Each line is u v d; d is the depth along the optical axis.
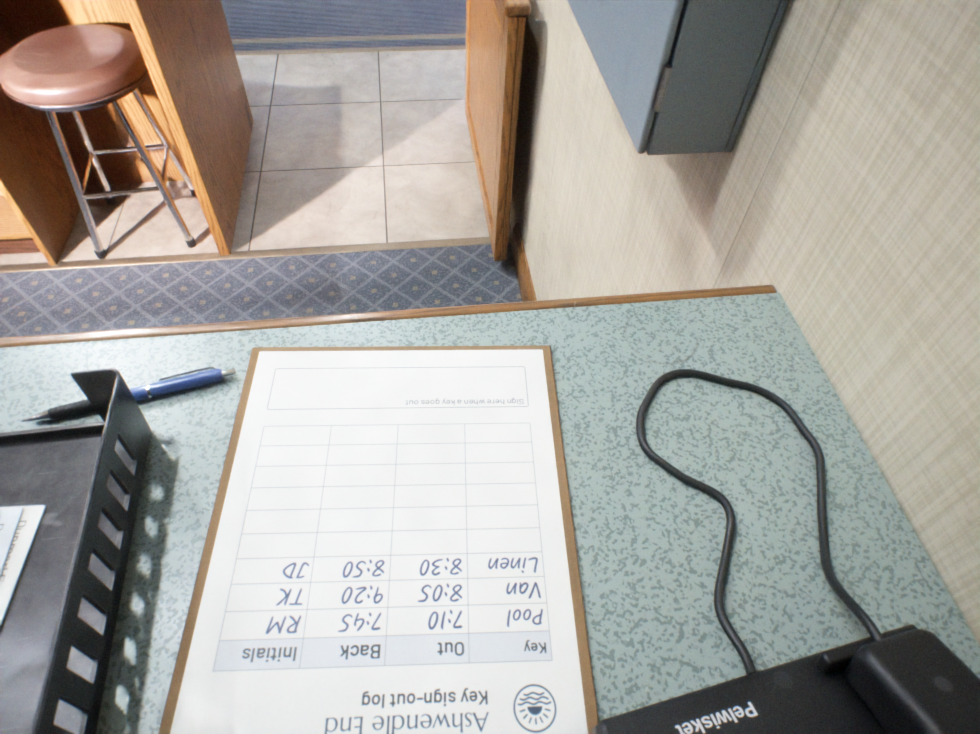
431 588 0.382
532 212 1.630
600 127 1.024
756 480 0.441
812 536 0.417
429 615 0.373
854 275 0.463
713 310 0.539
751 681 0.341
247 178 2.091
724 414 0.474
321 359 0.486
